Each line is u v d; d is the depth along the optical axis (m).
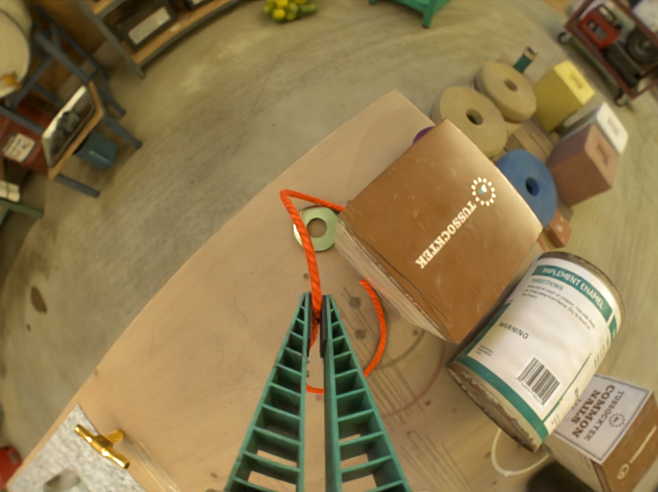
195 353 0.220
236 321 0.224
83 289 0.972
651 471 0.657
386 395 0.211
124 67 1.179
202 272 0.230
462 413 0.205
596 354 0.108
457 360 0.173
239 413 0.210
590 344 0.110
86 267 0.987
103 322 0.947
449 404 0.207
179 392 0.214
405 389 0.211
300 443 0.070
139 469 0.196
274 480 0.198
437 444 0.200
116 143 1.081
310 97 1.070
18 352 0.915
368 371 0.210
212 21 1.196
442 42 1.124
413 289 0.118
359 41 1.123
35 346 0.924
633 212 0.960
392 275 0.119
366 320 0.222
